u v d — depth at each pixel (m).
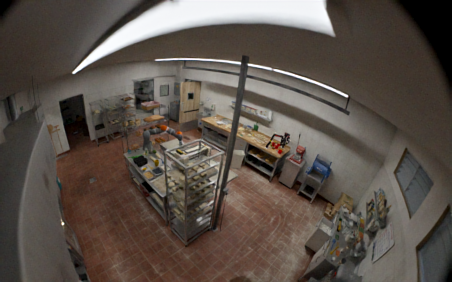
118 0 0.155
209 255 2.850
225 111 5.775
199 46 1.126
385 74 0.206
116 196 3.718
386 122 2.098
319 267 2.035
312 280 2.004
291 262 2.743
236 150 4.977
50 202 0.706
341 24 0.078
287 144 4.574
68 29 0.207
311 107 3.580
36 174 0.590
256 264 2.735
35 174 0.573
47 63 0.537
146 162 3.320
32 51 0.208
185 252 2.854
